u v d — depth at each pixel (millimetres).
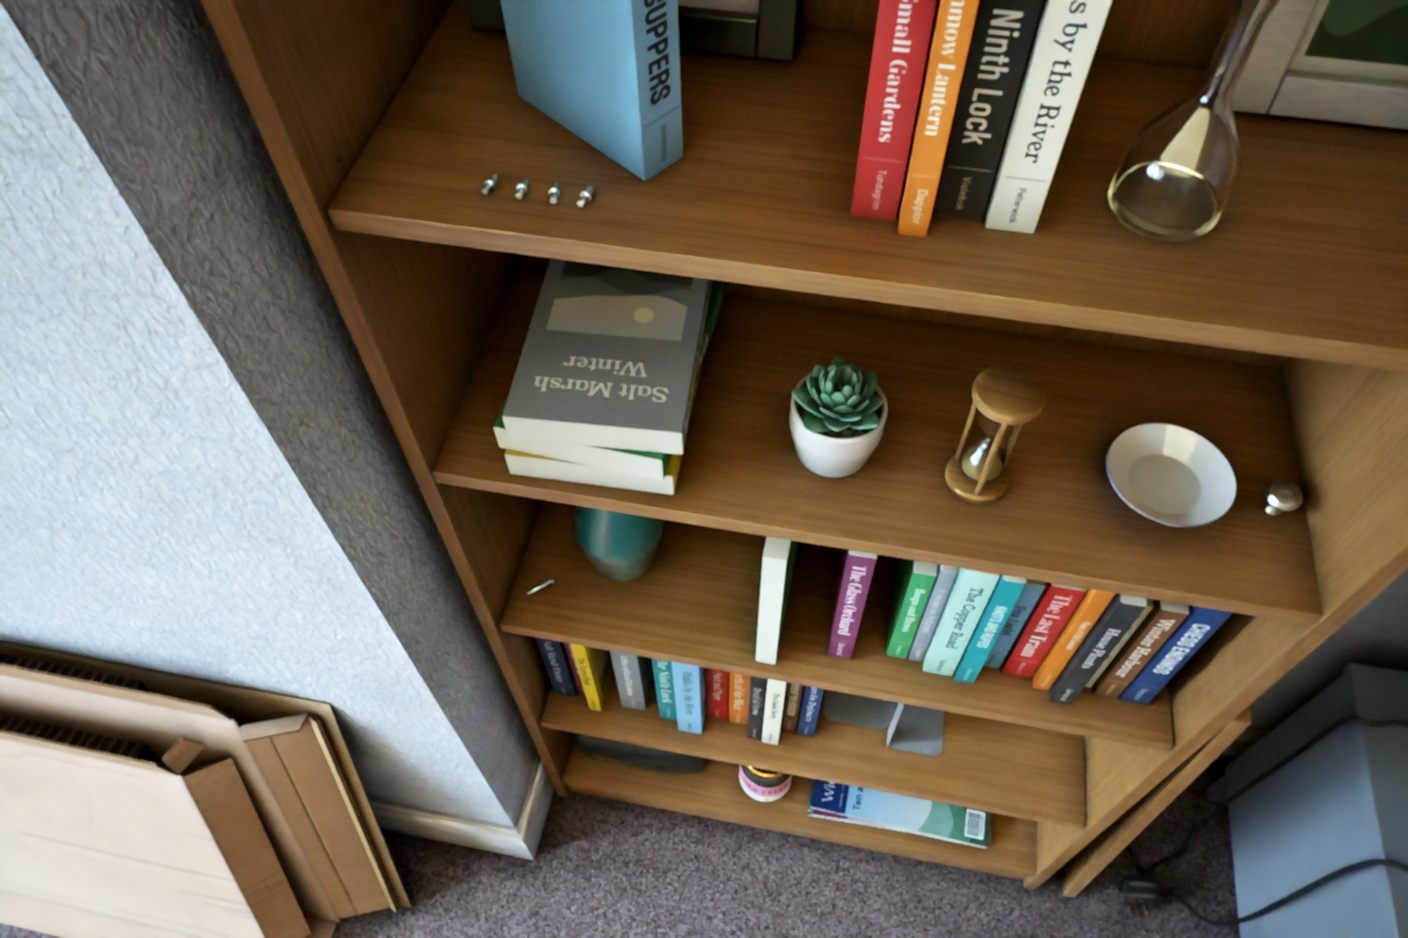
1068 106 561
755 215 651
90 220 562
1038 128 575
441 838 1654
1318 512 848
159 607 1059
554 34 641
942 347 981
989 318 982
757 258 628
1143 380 954
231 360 659
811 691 1284
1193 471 885
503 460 910
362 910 1592
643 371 850
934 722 1424
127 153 540
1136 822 1277
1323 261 621
